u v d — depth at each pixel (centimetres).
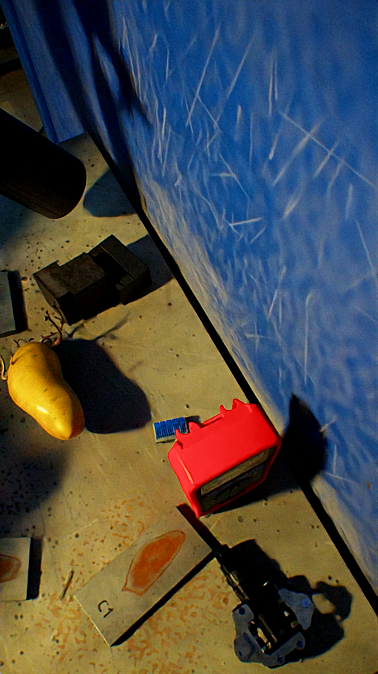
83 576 47.9
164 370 55.9
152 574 46.9
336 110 22.6
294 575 47.2
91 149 69.4
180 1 31.7
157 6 35.1
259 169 31.8
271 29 24.4
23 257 62.8
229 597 46.7
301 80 24.0
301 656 44.6
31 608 47.0
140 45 41.4
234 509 49.7
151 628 45.9
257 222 35.6
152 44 38.9
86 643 45.7
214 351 56.6
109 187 66.6
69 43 63.9
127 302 59.4
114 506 50.3
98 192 66.4
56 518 50.1
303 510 49.4
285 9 22.8
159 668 44.6
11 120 50.7
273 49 24.9
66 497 50.9
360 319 28.6
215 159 37.5
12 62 206.7
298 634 43.0
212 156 37.8
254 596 44.5
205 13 29.5
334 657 44.4
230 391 54.6
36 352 52.4
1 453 53.0
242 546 48.4
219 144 35.7
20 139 51.0
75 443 53.1
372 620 45.4
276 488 50.4
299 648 42.6
